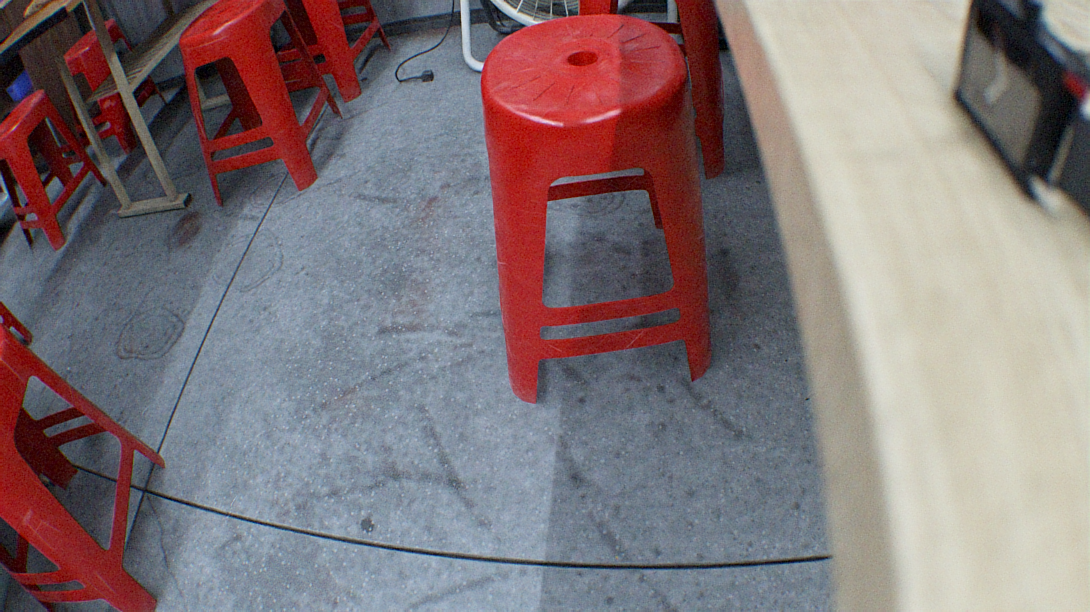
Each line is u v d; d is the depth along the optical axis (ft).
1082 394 0.296
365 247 4.333
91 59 5.480
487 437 3.228
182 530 2.996
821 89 0.561
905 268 0.400
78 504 3.129
